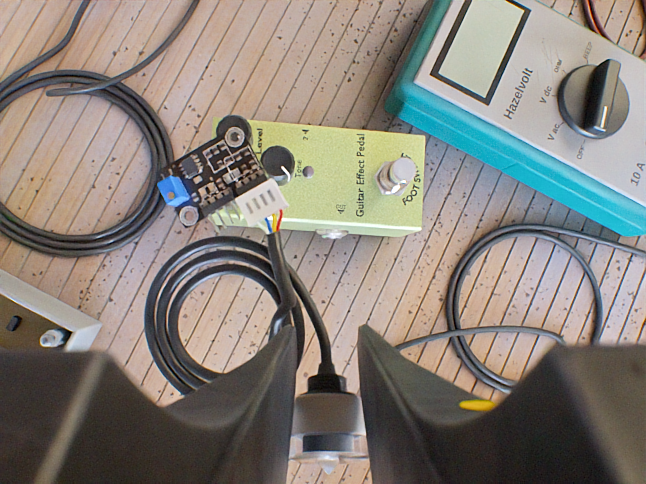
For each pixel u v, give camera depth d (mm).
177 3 290
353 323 287
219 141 150
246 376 90
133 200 279
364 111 298
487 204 302
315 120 294
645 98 271
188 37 290
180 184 150
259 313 282
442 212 298
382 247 292
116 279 275
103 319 272
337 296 287
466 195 300
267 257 149
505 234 298
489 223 301
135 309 275
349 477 280
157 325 152
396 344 289
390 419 84
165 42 283
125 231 274
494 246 300
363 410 129
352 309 288
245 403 74
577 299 303
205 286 280
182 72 288
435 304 293
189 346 276
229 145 149
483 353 294
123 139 281
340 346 285
